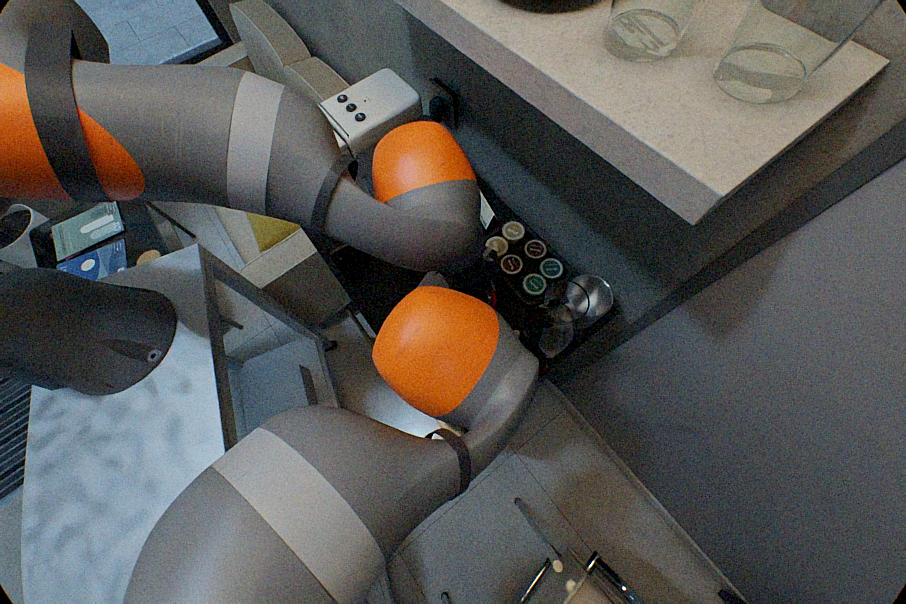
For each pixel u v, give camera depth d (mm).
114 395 706
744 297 488
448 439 267
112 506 625
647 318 688
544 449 1451
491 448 283
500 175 831
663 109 260
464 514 1378
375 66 1043
